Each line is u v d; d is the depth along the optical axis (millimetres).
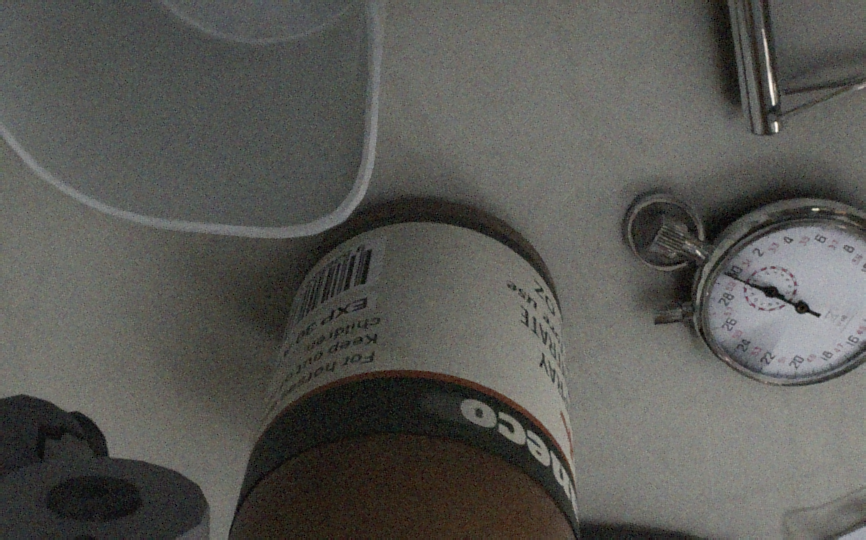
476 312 252
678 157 291
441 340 240
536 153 292
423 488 203
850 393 323
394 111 288
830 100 271
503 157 293
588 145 290
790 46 276
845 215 281
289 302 316
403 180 297
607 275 308
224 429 338
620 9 273
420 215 286
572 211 299
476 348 241
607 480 341
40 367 331
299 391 236
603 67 281
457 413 220
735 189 294
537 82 283
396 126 290
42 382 333
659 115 286
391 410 218
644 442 334
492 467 211
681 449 334
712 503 344
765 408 326
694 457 336
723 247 289
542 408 240
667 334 316
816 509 344
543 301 280
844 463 335
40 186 302
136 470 98
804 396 324
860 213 283
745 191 294
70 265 314
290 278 313
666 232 288
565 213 300
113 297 318
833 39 274
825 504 343
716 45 276
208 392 332
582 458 337
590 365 322
